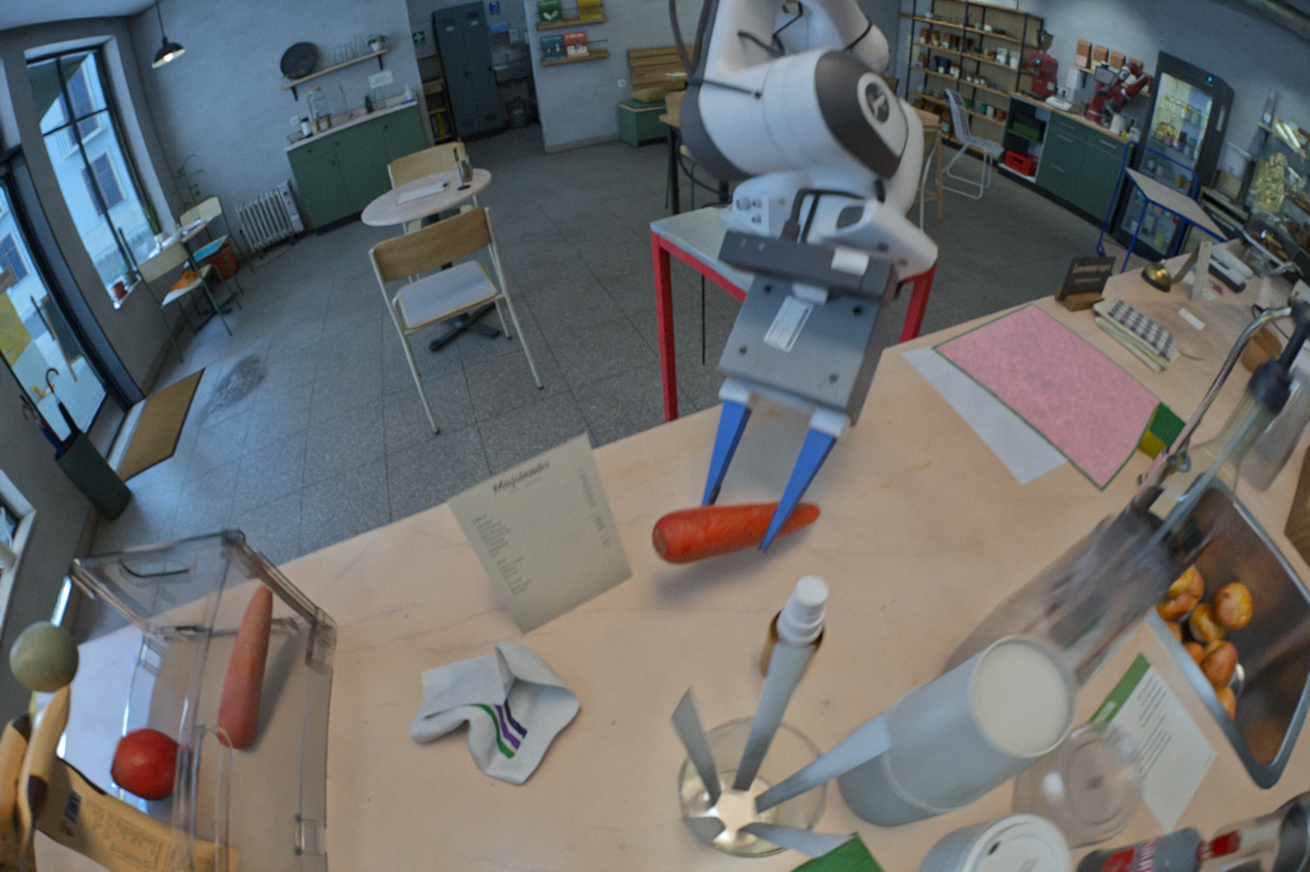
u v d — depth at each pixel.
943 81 4.759
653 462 0.537
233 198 3.480
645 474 0.527
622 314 2.516
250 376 2.465
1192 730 0.278
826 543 0.461
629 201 3.575
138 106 2.241
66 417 1.448
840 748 0.180
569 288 2.727
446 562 0.465
